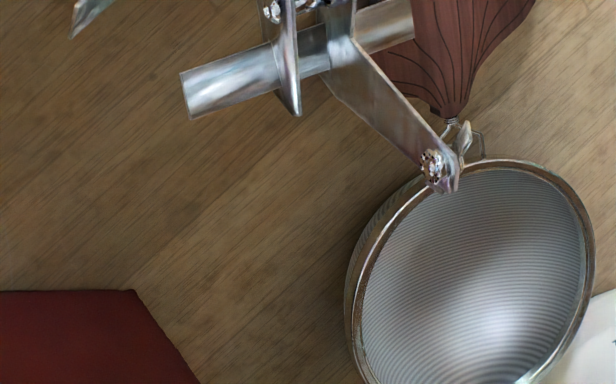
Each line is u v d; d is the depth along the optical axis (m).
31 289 0.300
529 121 0.359
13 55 0.264
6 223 0.286
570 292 0.361
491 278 0.370
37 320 0.289
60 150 0.283
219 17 0.286
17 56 0.265
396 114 0.228
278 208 0.327
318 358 0.368
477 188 0.356
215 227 0.320
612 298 0.417
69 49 0.270
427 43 0.306
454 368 0.365
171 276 0.321
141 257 0.312
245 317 0.343
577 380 0.396
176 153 0.300
